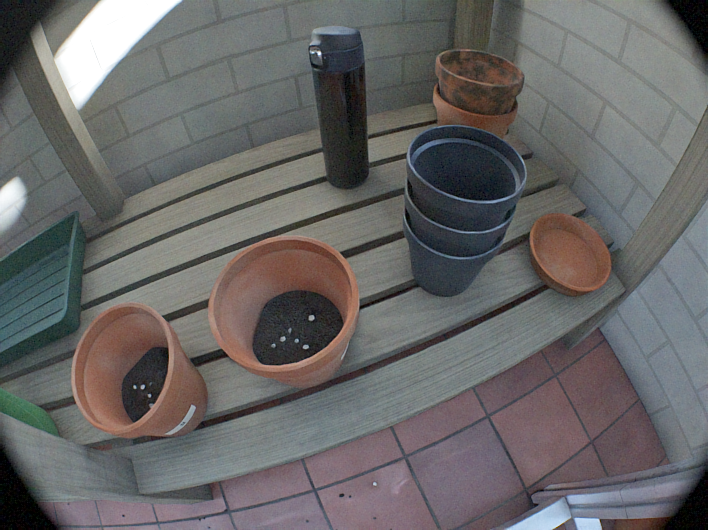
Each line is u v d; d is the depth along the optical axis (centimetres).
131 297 43.7
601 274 40.5
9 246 53.5
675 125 31.0
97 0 31.9
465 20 51.8
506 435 50.9
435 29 61.4
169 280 45.1
